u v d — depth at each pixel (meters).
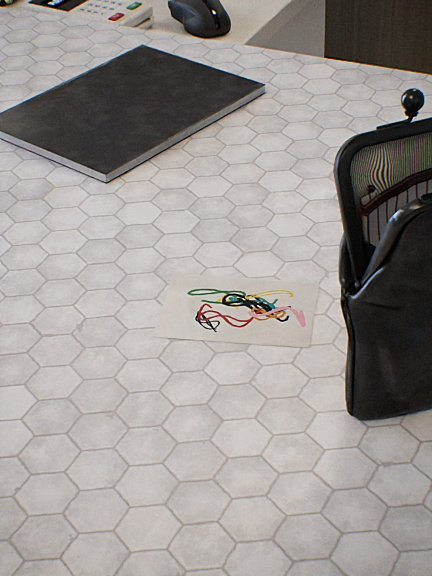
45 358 0.872
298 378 0.842
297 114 1.174
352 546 0.712
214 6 1.542
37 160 1.118
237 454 0.781
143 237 1.001
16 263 0.976
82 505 0.748
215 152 1.117
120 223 1.021
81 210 1.041
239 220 1.017
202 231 1.005
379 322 0.752
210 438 0.794
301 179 1.070
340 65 1.263
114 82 1.226
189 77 1.229
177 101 1.185
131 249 0.987
